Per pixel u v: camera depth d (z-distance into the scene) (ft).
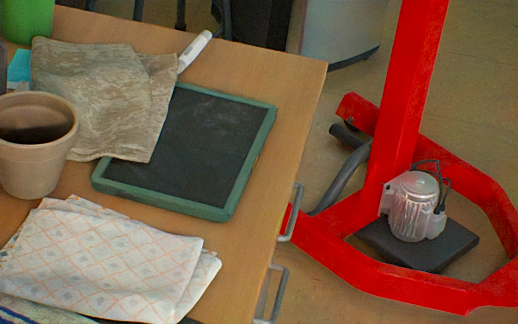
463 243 9.106
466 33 11.612
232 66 6.142
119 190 5.261
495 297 8.416
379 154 8.964
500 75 11.127
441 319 8.648
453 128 10.417
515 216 9.152
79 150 5.443
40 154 4.974
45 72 5.717
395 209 8.929
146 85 5.756
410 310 8.681
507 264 8.690
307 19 10.174
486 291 8.451
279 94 6.005
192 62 6.128
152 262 4.929
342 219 8.899
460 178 9.572
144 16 11.194
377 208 9.049
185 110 5.738
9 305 4.710
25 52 6.022
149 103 5.655
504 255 9.246
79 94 5.615
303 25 10.194
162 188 5.291
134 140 5.434
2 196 5.204
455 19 11.784
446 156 9.619
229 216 5.229
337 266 8.726
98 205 5.220
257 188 5.438
